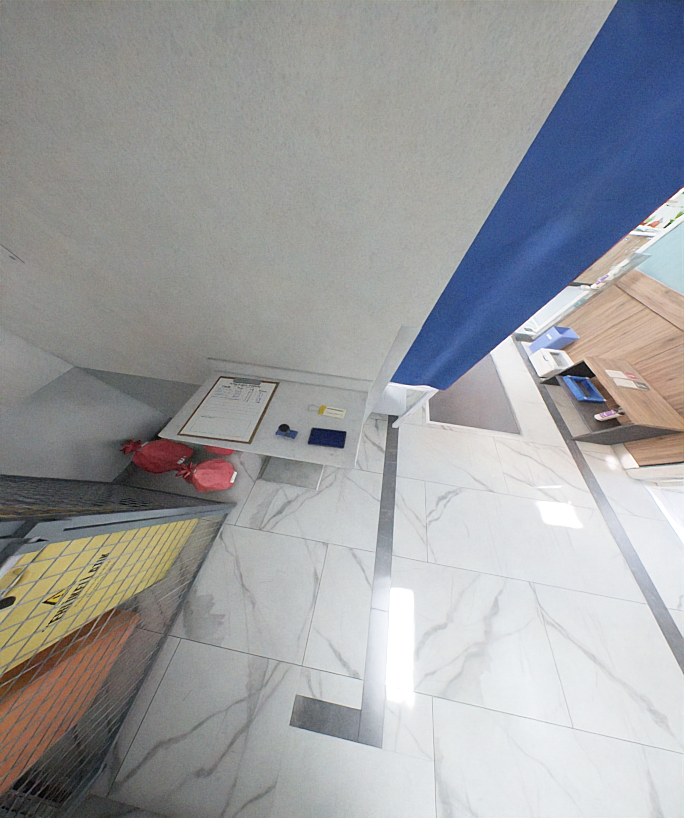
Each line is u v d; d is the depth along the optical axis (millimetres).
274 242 350
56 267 472
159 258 410
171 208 329
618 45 271
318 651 957
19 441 877
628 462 1581
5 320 714
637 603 1108
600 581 1160
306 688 891
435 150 235
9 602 325
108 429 1206
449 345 779
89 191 326
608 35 267
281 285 421
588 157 350
